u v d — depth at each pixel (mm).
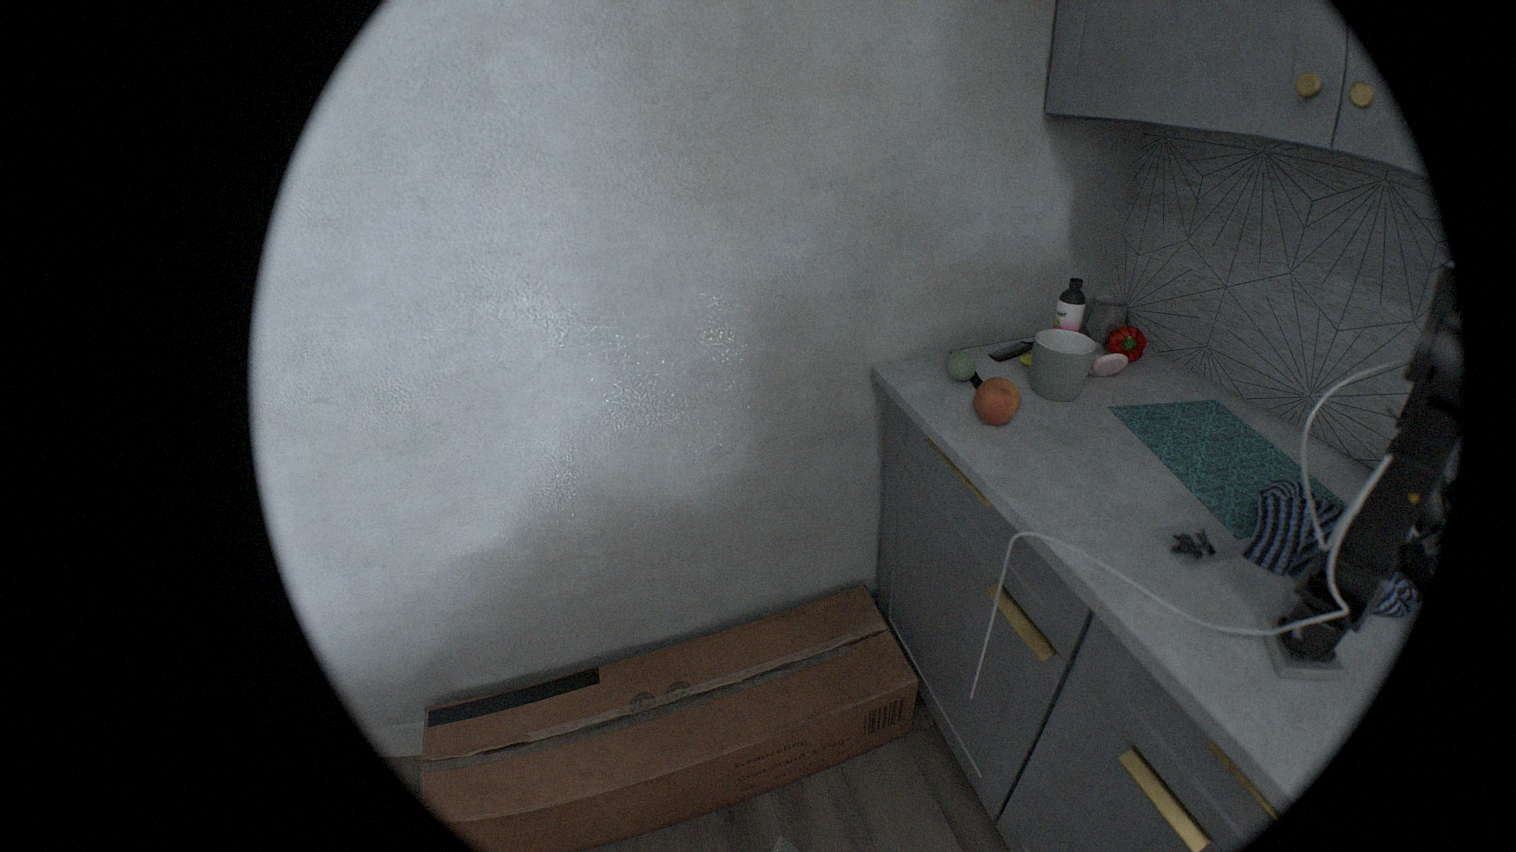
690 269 902
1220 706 478
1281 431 932
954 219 1063
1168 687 524
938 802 1152
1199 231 1075
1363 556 440
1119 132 1126
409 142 654
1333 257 834
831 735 1144
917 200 1012
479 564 986
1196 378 1119
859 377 1148
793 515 1256
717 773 1044
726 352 999
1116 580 631
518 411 890
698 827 1084
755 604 1345
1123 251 1274
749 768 1083
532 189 751
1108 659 646
